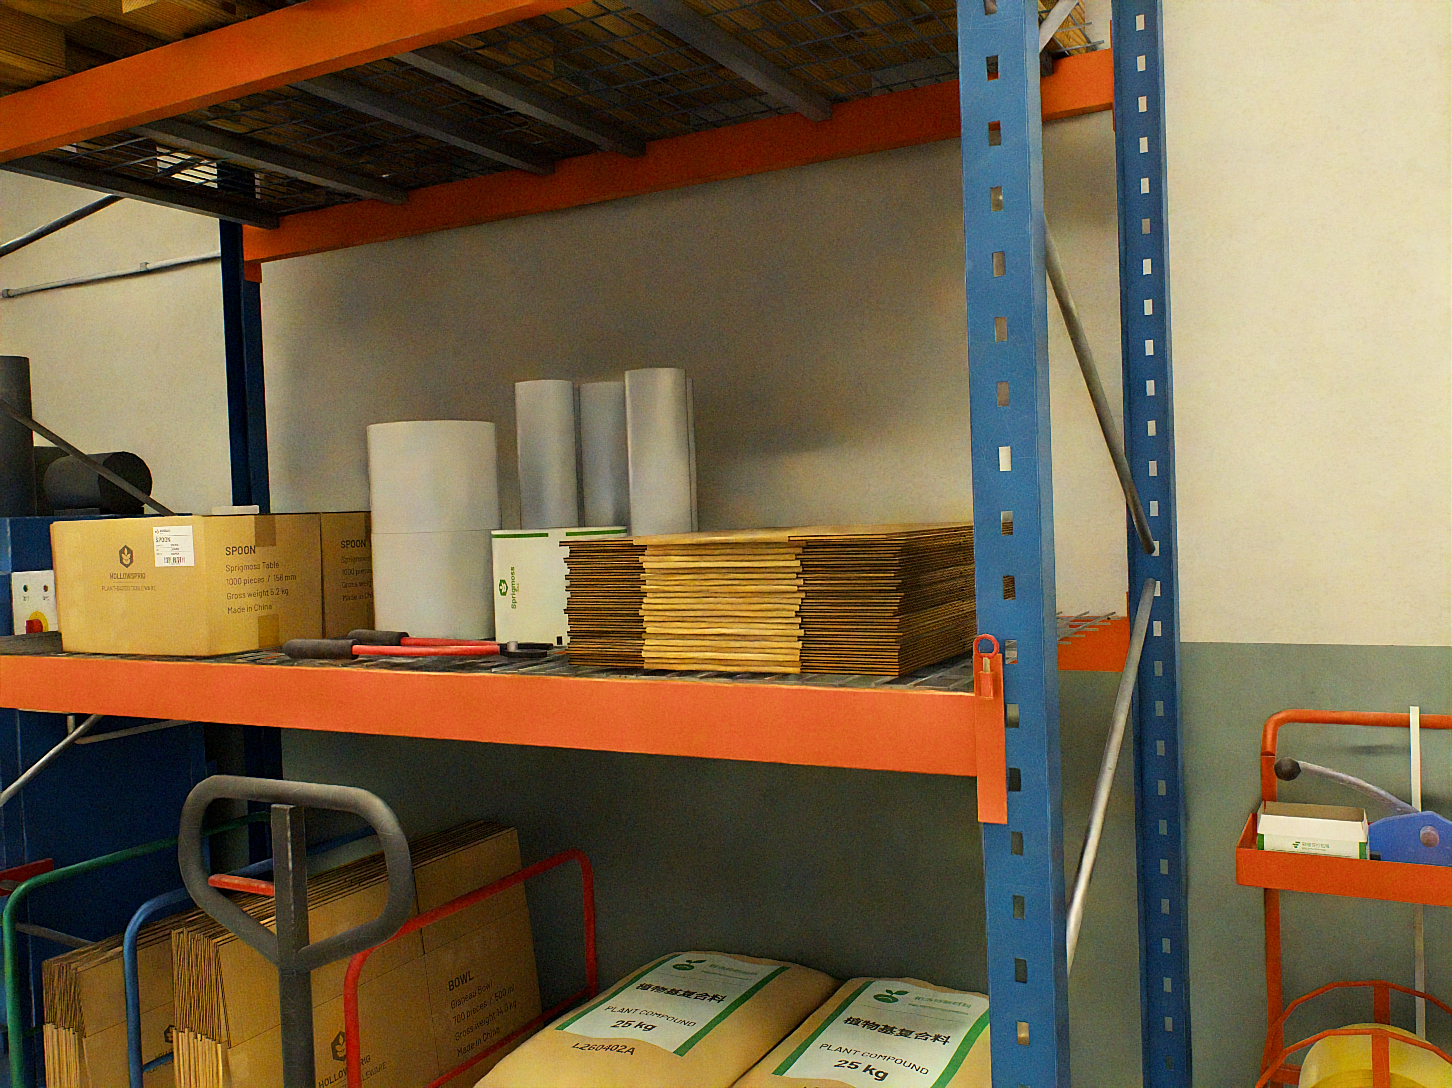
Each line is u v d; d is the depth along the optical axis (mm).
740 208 2850
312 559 2356
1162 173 2239
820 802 2814
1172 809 2325
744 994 2525
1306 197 2296
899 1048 2246
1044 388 1449
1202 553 2407
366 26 1885
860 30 2152
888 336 2693
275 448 3594
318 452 3514
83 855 3286
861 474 2736
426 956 2648
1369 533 2269
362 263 3406
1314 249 2293
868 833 2761
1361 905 2299
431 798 3364
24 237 2860
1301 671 2331
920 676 1621
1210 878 2423
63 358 4038
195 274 3725
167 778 3514
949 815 2670
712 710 1647
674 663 1741
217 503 3720
